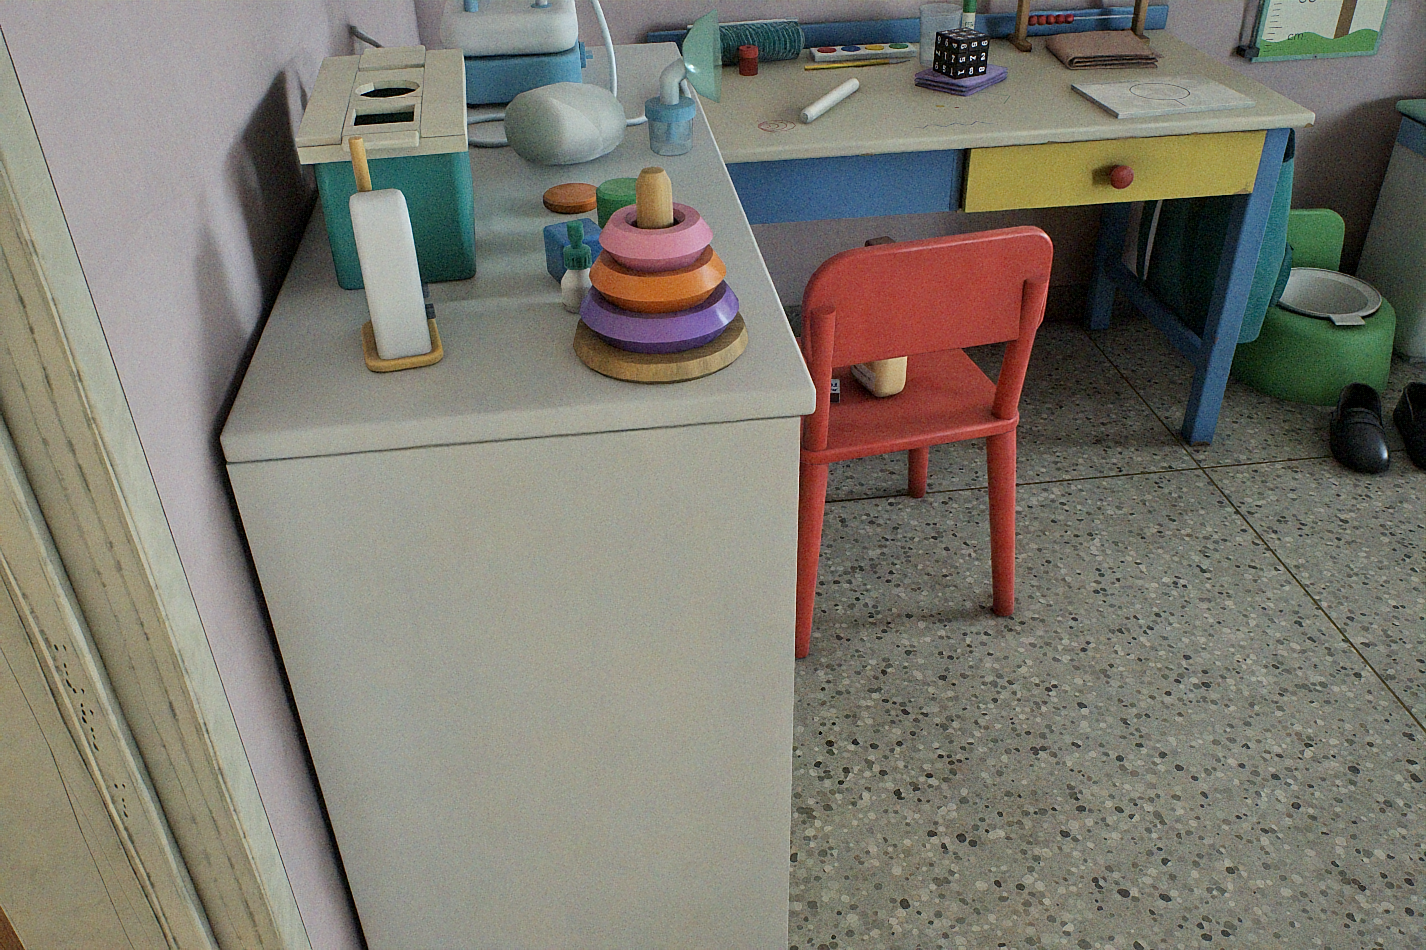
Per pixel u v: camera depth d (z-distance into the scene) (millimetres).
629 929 1007
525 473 744
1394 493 1868
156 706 656
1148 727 1468
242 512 734
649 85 1292
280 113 959
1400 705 1490
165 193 673
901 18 2013
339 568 766
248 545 771
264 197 887
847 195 1683
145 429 612
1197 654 1575
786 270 2257
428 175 832
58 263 527
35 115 517
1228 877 1284
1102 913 1251
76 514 583
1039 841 1329
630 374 742
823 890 1282
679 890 986
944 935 1233
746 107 1751
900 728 1476
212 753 679
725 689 867
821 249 2243
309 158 806
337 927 914
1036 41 2024
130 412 595
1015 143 1640
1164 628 1619
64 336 533
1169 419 2066
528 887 961
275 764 789
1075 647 1591
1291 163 1859
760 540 796
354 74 926
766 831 959
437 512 752
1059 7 2049
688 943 1027
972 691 1527
